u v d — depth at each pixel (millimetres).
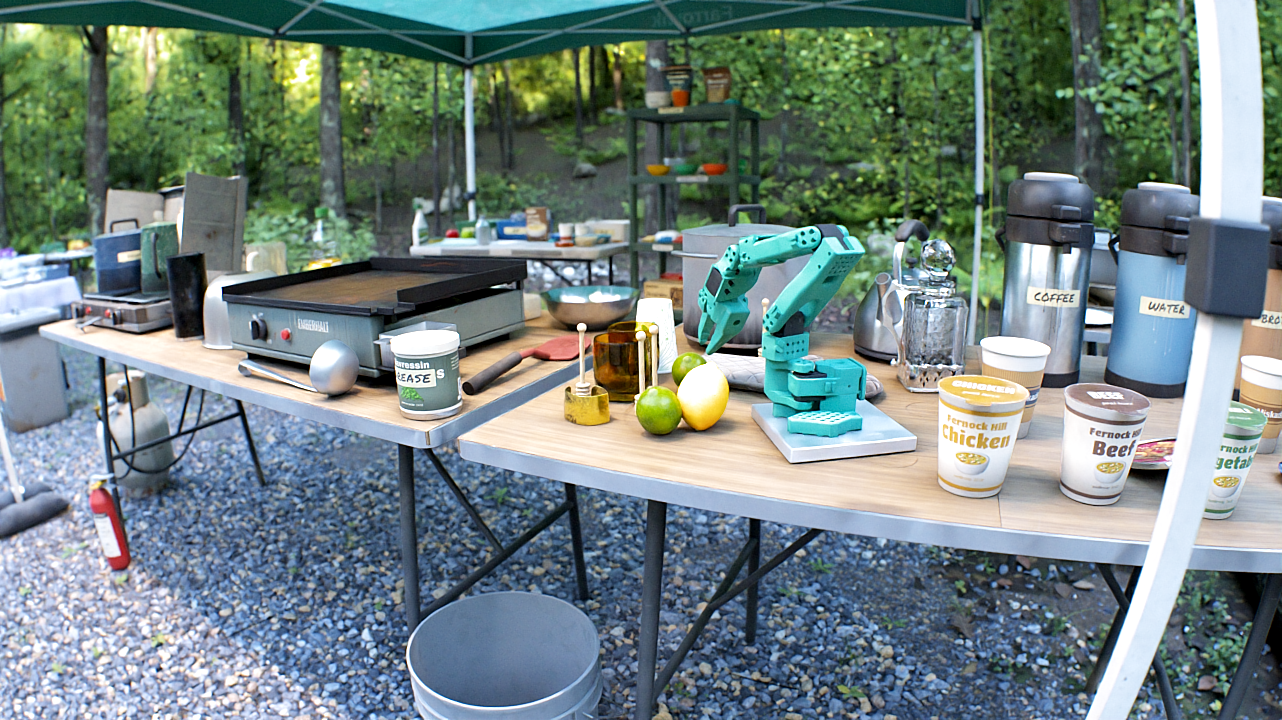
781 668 1378
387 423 851
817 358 1040
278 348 1099
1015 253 938
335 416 895
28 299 2950
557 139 21242
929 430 785
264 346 1121
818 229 698
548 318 1522
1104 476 541
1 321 2492
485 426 840
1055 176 881
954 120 8818
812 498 626
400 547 1917
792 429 746
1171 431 711
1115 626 1064
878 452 717
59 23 1769
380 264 1490
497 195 16086
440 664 1033
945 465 616
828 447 707
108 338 1413
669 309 1064
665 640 1499
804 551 1867
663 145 3408
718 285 831
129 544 1769
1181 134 5509
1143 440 693
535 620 1104
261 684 1253
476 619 1087
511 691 1135
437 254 3557
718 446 765
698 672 1385
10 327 2499
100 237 1589
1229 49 258
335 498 2211
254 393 987
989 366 738
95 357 4304
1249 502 500
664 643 1490
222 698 1182
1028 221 903
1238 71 259
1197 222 305
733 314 845
